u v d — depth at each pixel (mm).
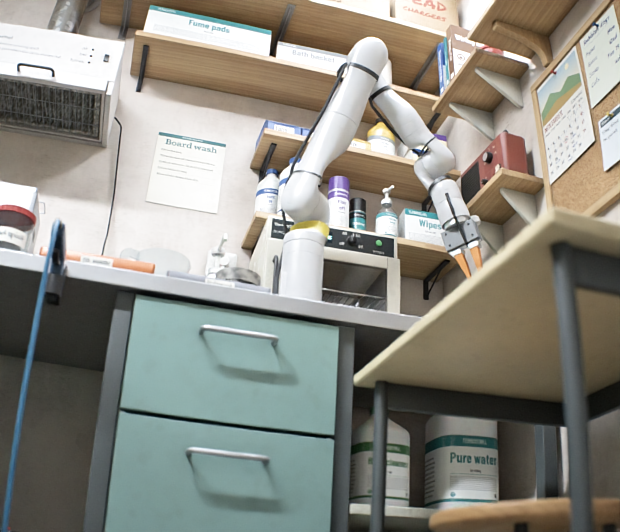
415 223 2151
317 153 1668
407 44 2373
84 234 2012
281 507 1270
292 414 1347
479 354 1154
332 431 1355
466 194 1956
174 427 1275
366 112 2405
